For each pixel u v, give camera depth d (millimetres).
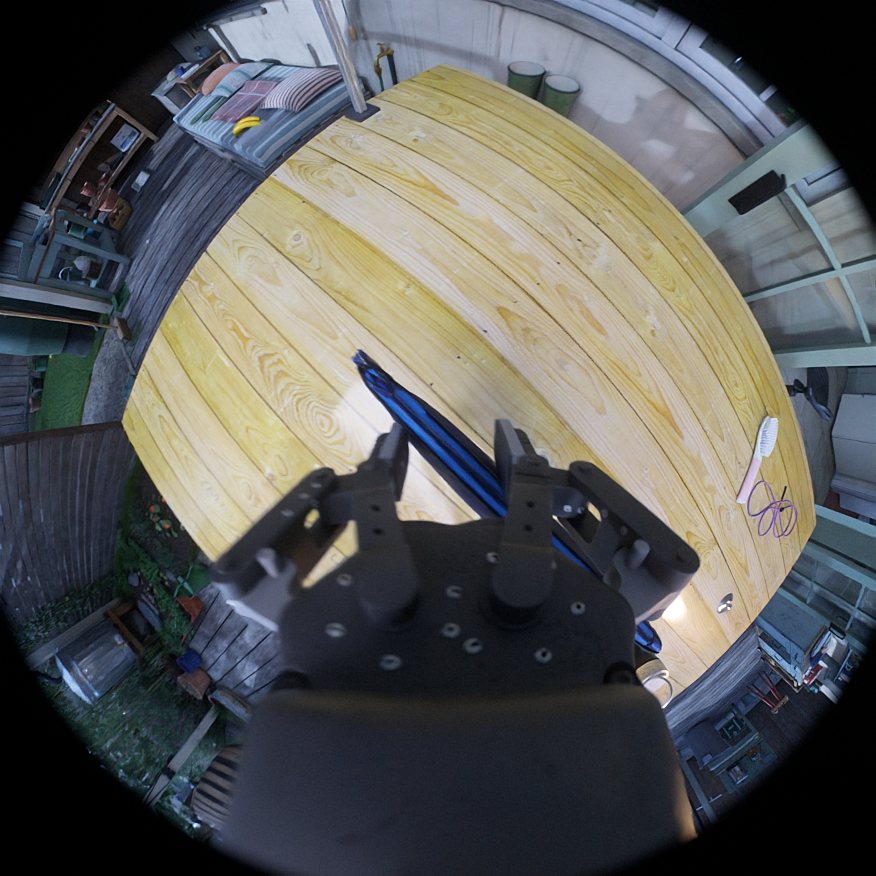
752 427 418
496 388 437
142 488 1488
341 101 837
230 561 59
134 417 475
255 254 425
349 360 441
